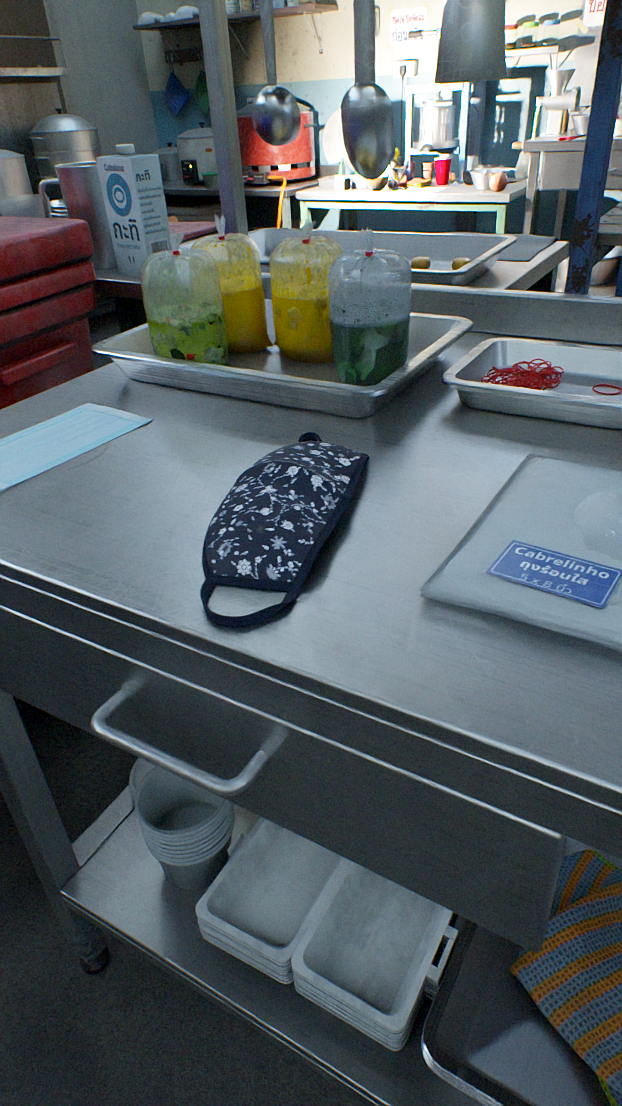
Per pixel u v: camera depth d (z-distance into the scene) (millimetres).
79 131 3808
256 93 4346
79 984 1031
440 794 378
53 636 514
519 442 613
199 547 497
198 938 853
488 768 346
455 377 670
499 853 378
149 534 515
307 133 3972
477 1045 729
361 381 730
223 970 821
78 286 1216
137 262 1254
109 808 1016
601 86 767
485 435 629
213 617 421
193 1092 913
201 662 429
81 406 738
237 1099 905
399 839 419
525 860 370
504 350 758
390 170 3694
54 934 1094
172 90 4559
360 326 692
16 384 1165
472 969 755
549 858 359
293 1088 911
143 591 455
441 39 702
